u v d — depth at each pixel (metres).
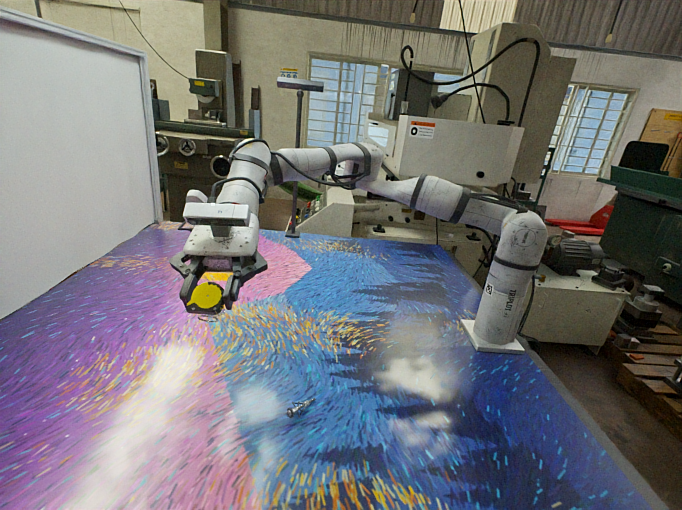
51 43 0.874
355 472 0.544
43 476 0.496
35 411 0.589
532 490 0.547
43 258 0.904
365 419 0.638
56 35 0.888
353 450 0.578
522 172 2.724
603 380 2.171
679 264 3.128
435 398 0.704
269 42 4.673
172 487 0.497
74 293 0.924
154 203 1.462
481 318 0.885
